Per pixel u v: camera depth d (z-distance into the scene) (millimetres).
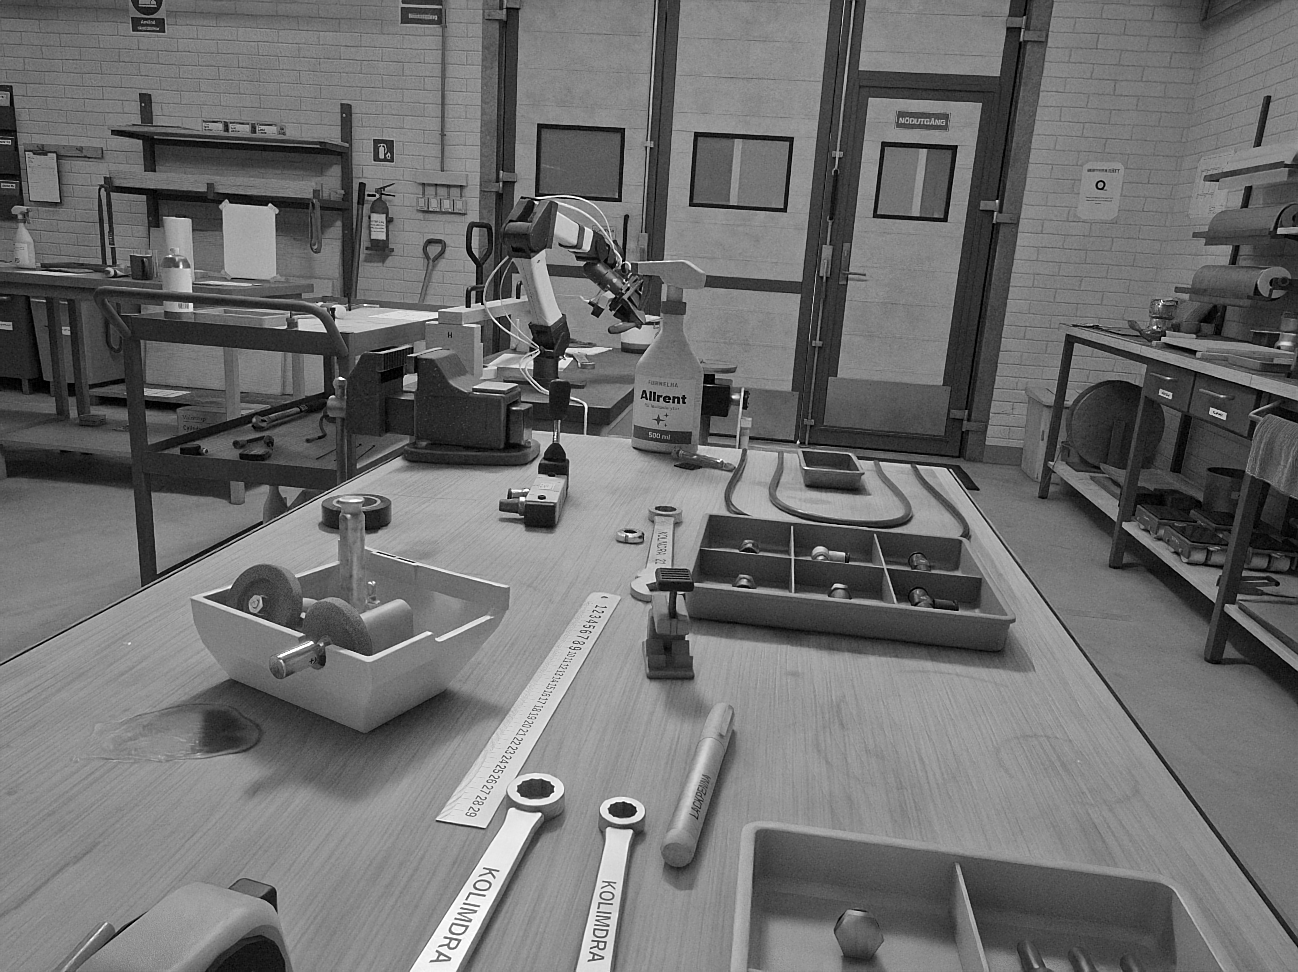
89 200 6104
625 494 1062
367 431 1180
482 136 5667
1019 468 5623
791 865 417
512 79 5573
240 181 5527
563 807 468
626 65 5475
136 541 3396
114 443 4038
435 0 5522
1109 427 4626
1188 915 378
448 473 1102
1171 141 5186
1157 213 5282
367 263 5957
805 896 413
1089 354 5509
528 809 455
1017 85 5298
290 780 479
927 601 735
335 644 523
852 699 607
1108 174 5267
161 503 3855
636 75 5481
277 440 2664
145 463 2356
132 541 3393
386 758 504
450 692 581
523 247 2152
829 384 5750
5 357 5765
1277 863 1952
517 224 2151
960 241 5461
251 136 5500
